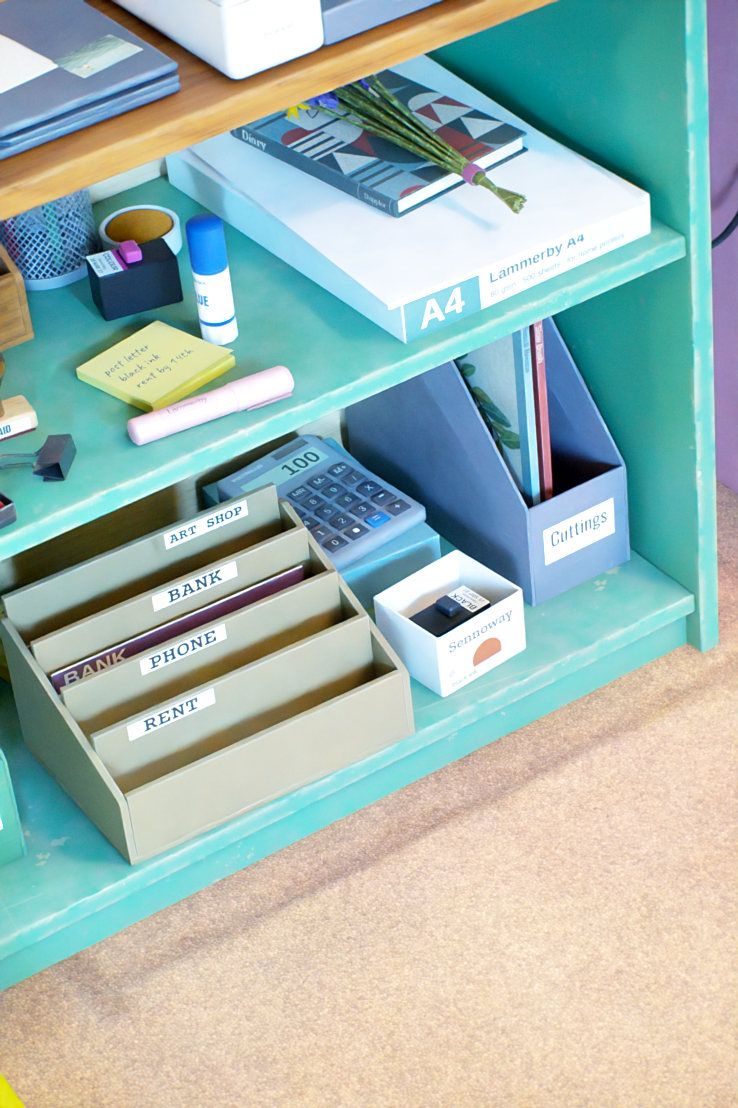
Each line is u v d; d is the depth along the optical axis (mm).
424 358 2121
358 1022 2168
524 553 2401
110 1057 2164
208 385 2110
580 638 2393
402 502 2457
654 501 2415
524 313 2154
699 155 2162
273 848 2315
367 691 2266
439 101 2289
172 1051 2163
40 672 2241
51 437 2047
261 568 2318
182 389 2096
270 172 2260
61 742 2256
